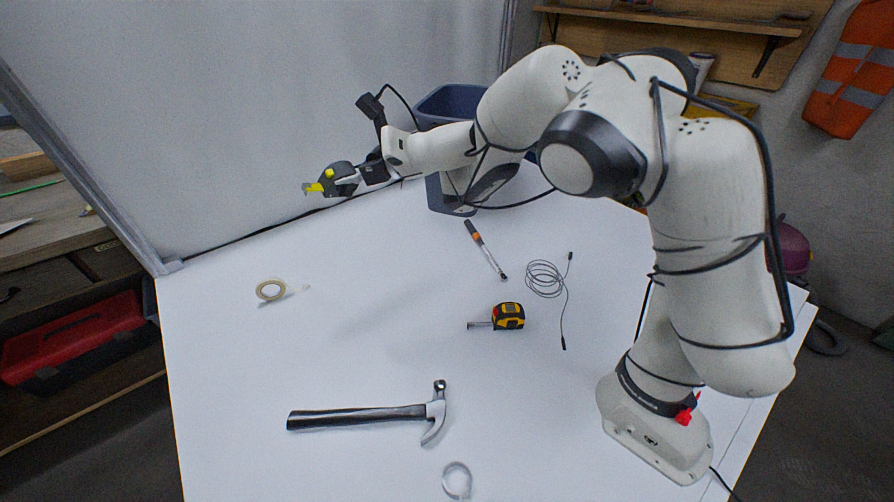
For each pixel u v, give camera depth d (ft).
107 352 4.230
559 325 2.815
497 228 3.860
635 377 1.939
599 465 2.023
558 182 1.227
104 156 2.673
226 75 2.892
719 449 2.092
